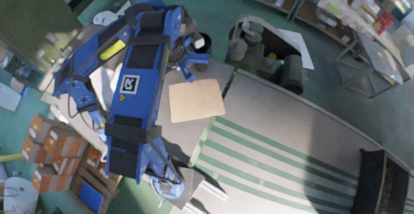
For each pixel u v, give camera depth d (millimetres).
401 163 401
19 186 812
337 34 2143
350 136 669
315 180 587
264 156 632
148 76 189
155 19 201
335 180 580
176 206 513
